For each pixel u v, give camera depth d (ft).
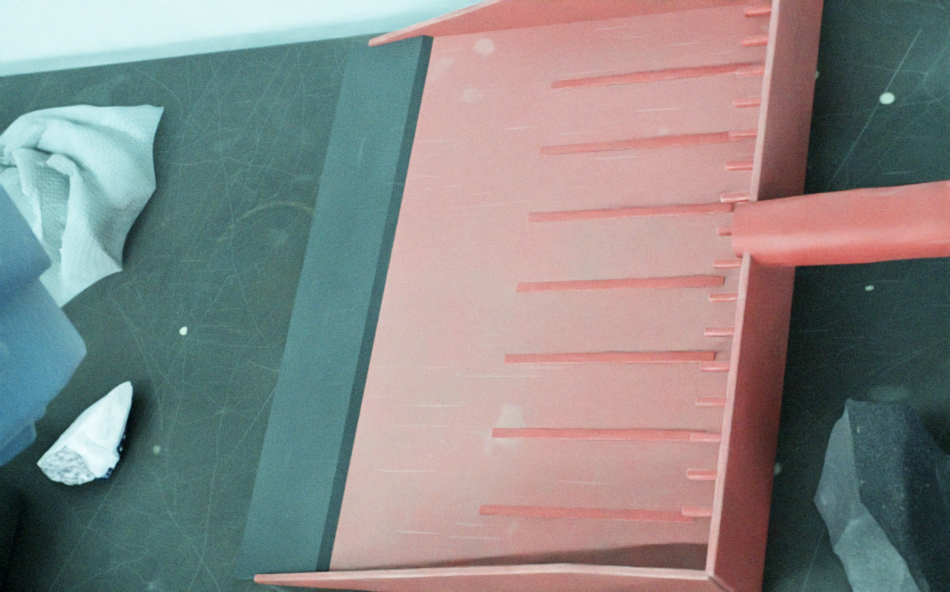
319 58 2.526
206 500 2.295
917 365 1.922
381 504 2.151
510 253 2.216
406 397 2.198
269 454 2.273
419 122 2.371
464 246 2.253
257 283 2.406
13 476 2.468
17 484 2.459
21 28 2.787
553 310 2.153
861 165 2.053
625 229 2.153
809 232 1.850
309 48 2.543
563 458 2.063
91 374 2.479
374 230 2.321
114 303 2.515
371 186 2.359
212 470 2.310
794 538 1.906
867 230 1.814
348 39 2.515
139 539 2.319
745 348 1.869
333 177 2.414
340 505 2.176
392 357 2.233
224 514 2.272
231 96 2.576
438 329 2.219
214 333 2.405
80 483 2.379
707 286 2.067
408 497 2.137
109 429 2.356
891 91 2.075
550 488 2.055
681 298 2.079
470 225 2.262
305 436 2.246
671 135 2.179
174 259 2.496
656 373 2.053
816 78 2.130
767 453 1.927
